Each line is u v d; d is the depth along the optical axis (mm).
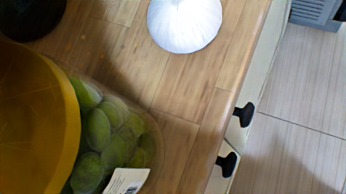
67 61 290
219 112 246
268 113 1073
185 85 257
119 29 284
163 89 261
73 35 295
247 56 251
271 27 632
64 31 298
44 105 126
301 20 1043
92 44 287
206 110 248
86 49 288
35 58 132
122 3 288
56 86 127
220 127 244
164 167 247
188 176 241
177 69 262
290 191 1005
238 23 257
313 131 1025
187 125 250
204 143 244
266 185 1027
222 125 244
